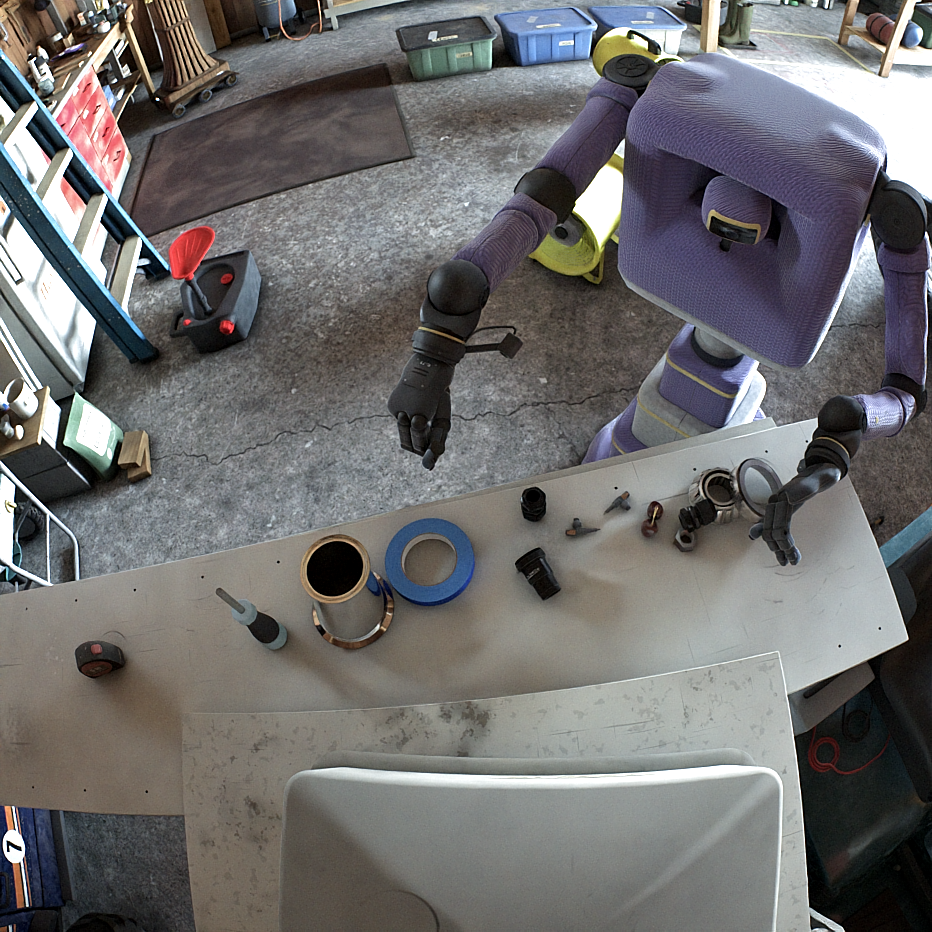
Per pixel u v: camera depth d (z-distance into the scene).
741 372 1.363
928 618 1.047
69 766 0.830
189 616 0.944
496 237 0.828
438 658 0.881
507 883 0.477
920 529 1.289
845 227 0.779
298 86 3.704
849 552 0.879
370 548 0.971
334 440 2.320
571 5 4.085
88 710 0.877
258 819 0.739
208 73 3.705
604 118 0.948
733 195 0.875
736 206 0.871
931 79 3.544
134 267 2.553
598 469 0.995
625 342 2.399
